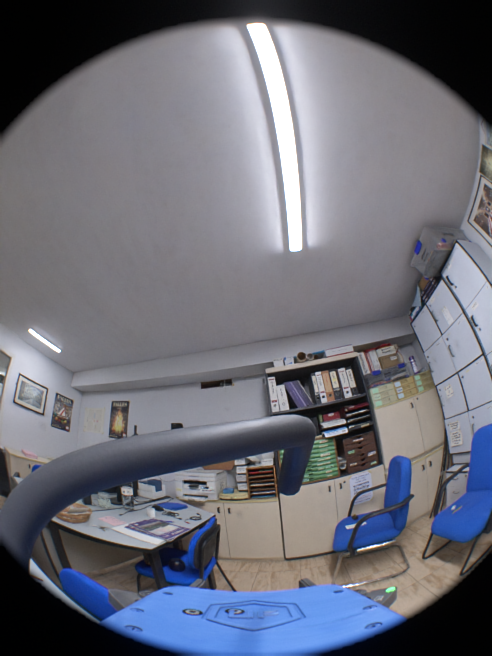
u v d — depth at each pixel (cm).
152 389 256.3
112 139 45.4
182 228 103.4
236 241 116.5
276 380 218.4
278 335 219.7
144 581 50.9
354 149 62.1
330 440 154.7
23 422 134.3
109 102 24.6
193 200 89.1
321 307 182.3
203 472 161.6
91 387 256.3
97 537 37.5
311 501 127.9
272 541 112.7
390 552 61.3
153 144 56.3
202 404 233.8
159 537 56.0
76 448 221.9
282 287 156.2
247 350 223.9
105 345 203.1
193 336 205.8
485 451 44.8
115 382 237.4
